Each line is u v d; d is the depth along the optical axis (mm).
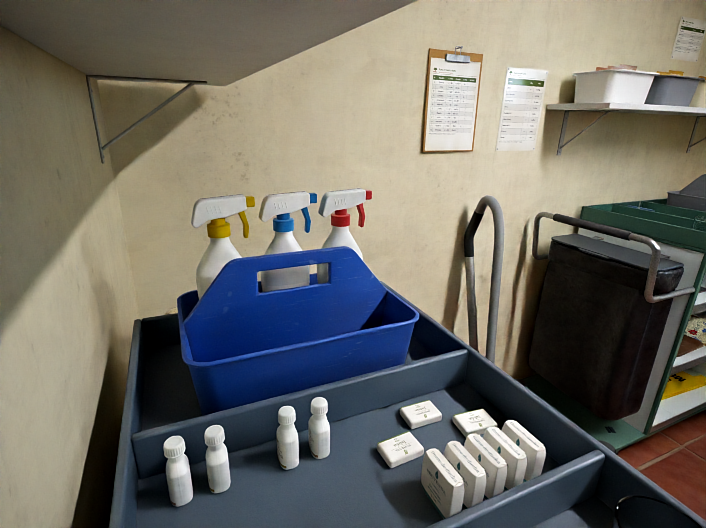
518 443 482
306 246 1348
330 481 478
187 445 483
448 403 615
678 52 1801
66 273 499
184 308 688
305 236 1335
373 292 715
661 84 1530
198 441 487
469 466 436
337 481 478
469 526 371
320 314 684
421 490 469
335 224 698
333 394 552
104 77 834
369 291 711
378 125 1317
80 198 631
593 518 440
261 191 1227
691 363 1640
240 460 504
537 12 1431
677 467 1761
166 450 422
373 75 1256
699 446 1879
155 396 615
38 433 348
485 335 1875
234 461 502
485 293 1784
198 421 481
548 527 429
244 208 624
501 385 585
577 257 1605
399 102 1322
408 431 540
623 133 1825
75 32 399
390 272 1529
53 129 526
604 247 1601
